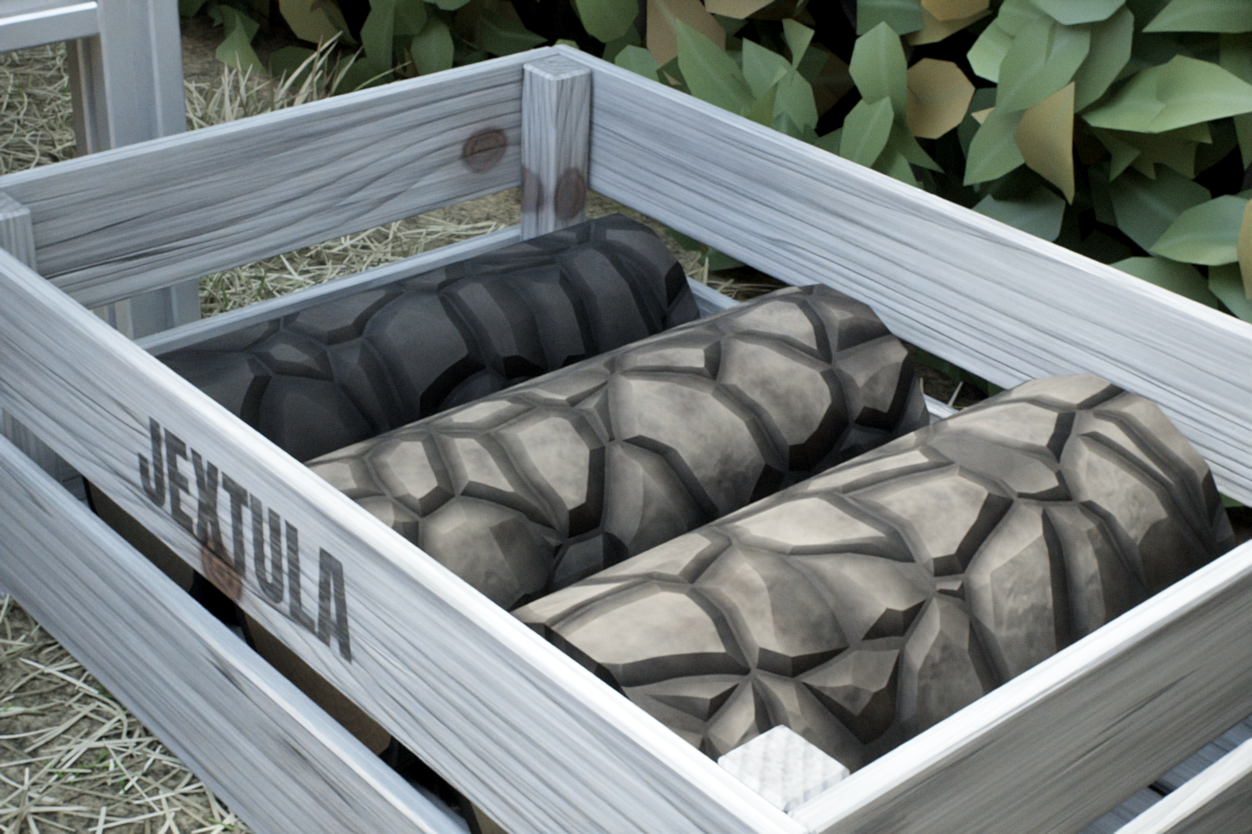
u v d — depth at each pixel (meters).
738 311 0.765
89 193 0.772
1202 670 0.548
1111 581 0.630
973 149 0.882
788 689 0.547
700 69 1.022
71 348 0.654
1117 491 0.644
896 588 0.584
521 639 0.499
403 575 0.528
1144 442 0.663
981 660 0.591
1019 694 0.487
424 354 0.767
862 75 0.936
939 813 0.476
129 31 0.849
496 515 0.643
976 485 0.623
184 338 0.830
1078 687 0.500
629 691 0.528
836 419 0.733
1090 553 0.627
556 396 0.693
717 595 0.563
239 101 1.188
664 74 1.074
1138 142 0.852
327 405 0.739
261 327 0.758
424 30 1.260
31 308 0.670
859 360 0.748
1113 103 0.839
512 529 0.644
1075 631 0.616
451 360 0.773
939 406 0.799
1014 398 0.687
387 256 1.078
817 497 0.613
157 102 0.874
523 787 0.513
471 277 0.805
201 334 0.835
